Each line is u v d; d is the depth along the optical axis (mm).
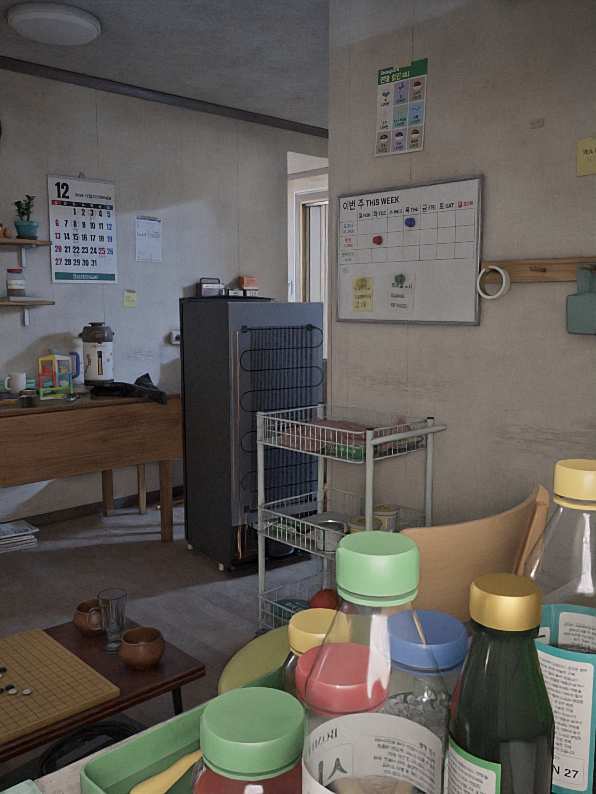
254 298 3527
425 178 2187
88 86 3756
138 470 3976
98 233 3871
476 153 2054
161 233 4138
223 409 3019
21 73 3526
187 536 3409
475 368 2120
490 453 2110
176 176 4172
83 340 3735
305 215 6633
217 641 2511
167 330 4228
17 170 3556
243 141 4474
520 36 1926
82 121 3759
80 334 3748
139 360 4120
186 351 3262
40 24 2878
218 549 3153
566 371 1918
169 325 4234
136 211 4019
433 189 2154
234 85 3895
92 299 3889
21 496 3724
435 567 1078
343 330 2489
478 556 1118
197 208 4290
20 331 3641
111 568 3198
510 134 1973
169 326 4235
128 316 4046
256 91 4007
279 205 4719
